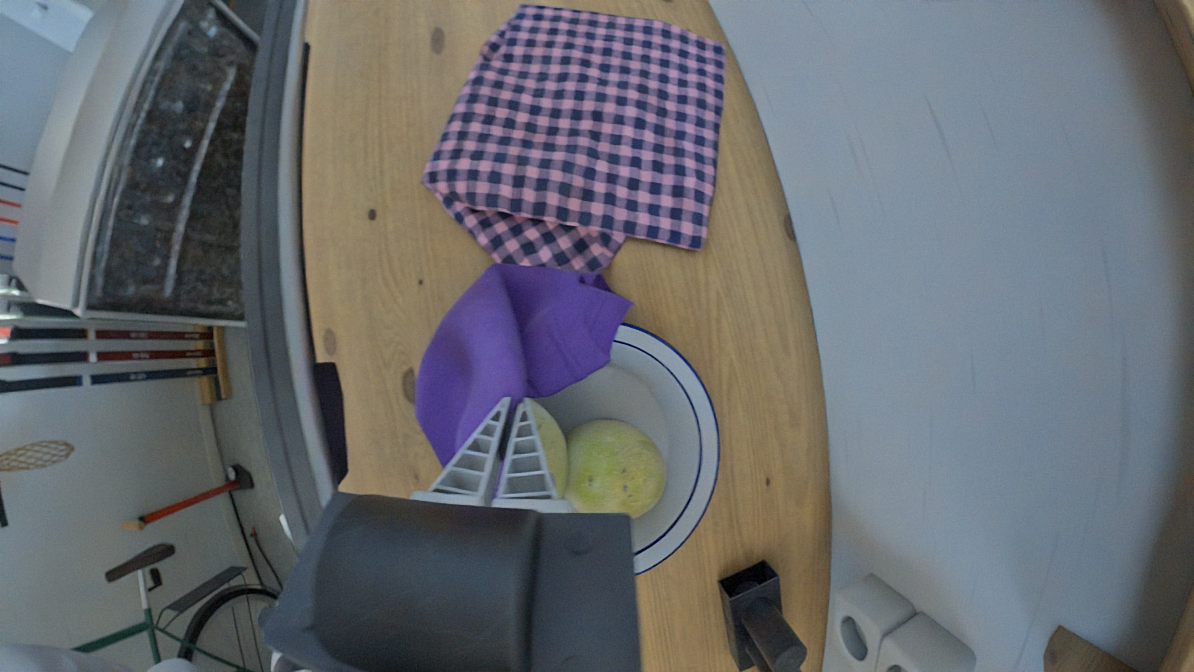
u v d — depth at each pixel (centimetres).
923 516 16.5
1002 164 8.2
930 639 13.1
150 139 36.2
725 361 27.8
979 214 10.3
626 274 27.8
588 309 22.8
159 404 88.9
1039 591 6.8
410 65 27.5
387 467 28.1
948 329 13.9
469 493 11.5
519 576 5.6
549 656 5.8
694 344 27.8
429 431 27.2
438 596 5.2
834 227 22.6
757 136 27.5
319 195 27.8
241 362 116.7
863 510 23.4
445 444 27.5
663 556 23.2
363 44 27.5
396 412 28.0
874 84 14.3
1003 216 8.9
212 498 107.6
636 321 27.8
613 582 7.1
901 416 18.7
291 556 118.0
